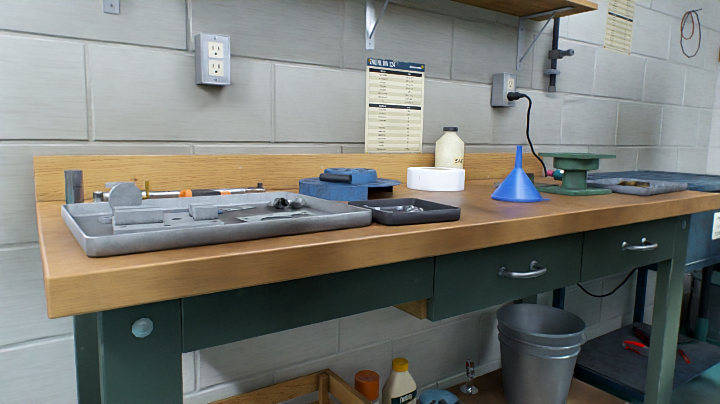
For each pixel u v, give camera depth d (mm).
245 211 865
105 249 542
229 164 1153
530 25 1731
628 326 2242
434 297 843
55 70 956
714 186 1581
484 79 1632
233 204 926
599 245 1126
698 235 1582
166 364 596
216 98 1139
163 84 1070
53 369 1015
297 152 1273
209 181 1131
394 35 1404
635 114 2205
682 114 2462
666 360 1403
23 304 972
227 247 605
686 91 2458
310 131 1288
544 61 1798
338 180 1073
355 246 674
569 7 1541
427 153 1501
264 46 1190
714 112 2643
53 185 959
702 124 2605
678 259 1370
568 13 1630
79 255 552
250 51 1171
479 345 1782
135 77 1038
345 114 1342
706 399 1980
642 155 2284
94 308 498
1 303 951
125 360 569
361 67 1354
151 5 1039
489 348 1813
